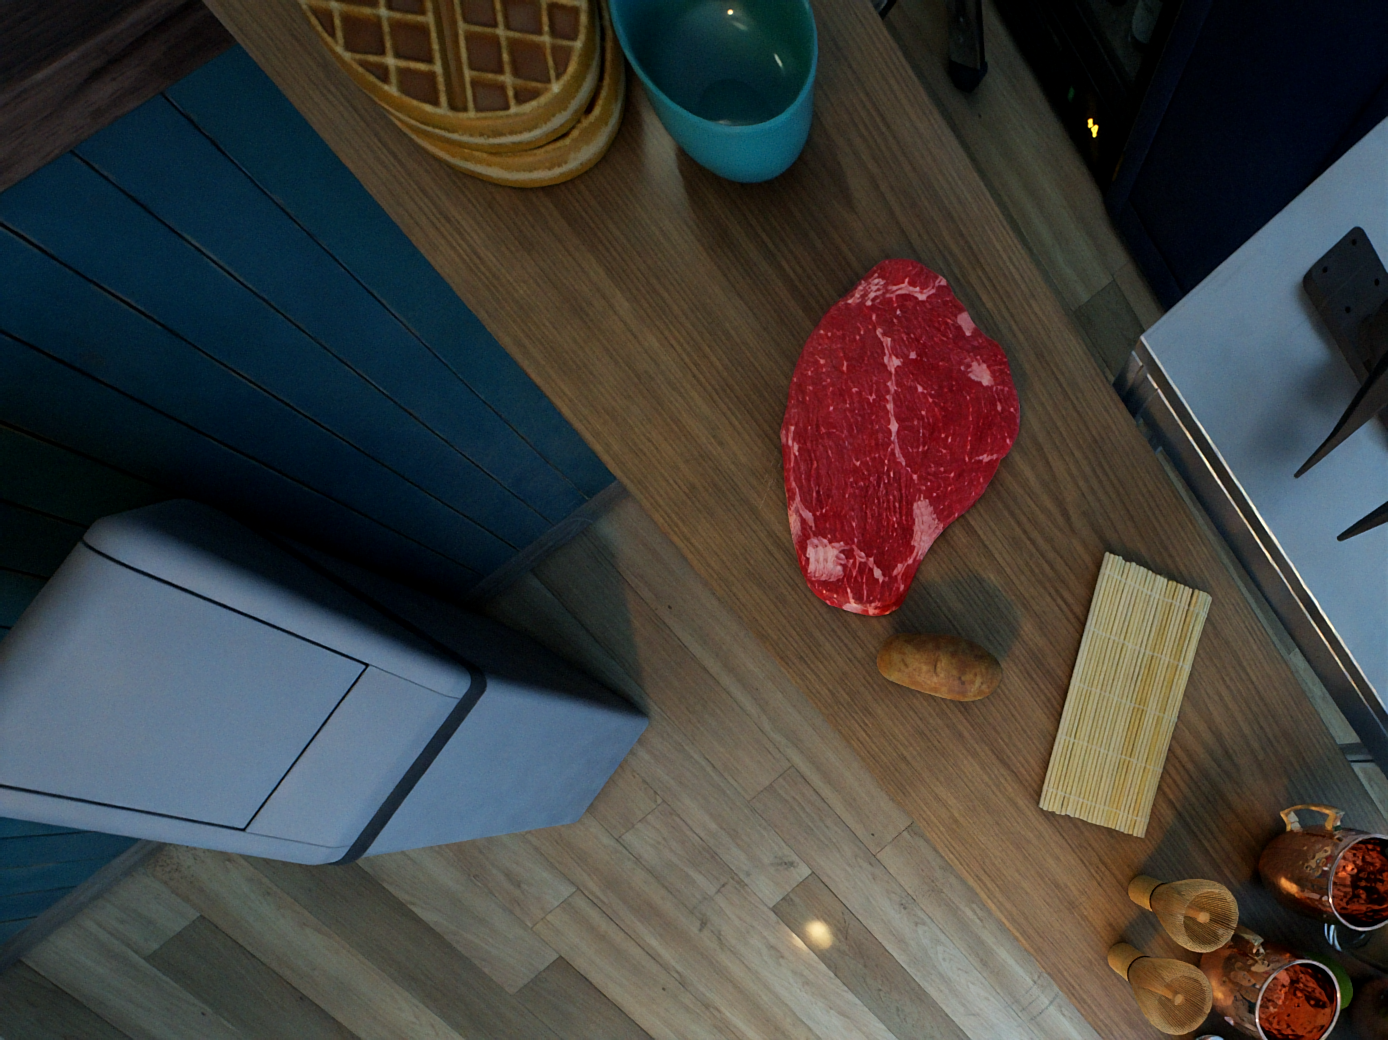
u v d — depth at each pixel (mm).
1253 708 527
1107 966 526
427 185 366
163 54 458
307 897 1271
